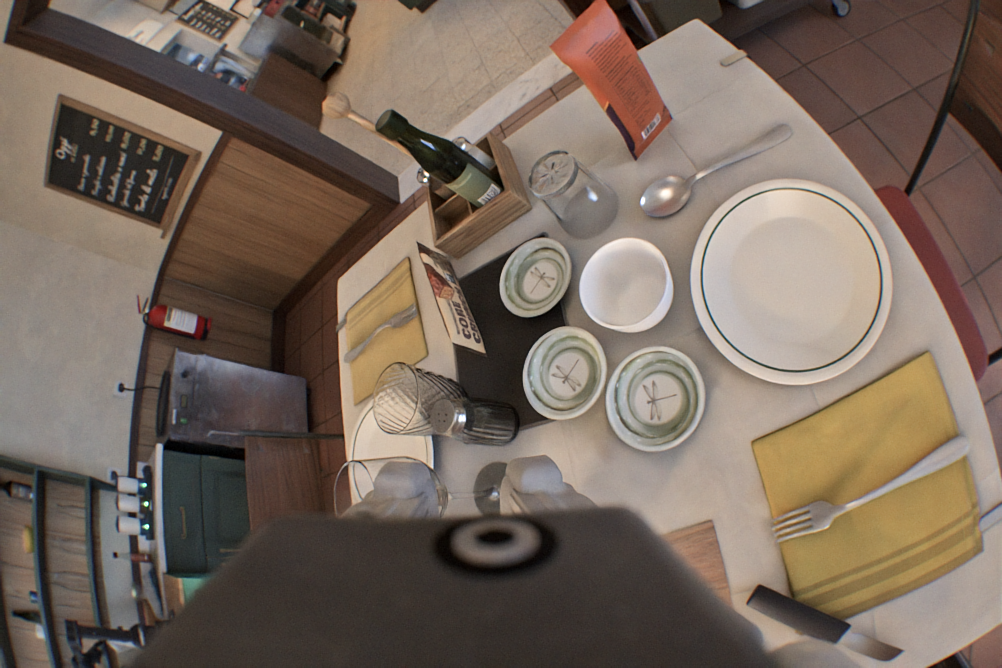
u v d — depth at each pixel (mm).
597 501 389
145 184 1485
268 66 3304
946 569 153
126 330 1780
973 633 103
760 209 336
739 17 968
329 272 2519
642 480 366
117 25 1965
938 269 378
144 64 1033
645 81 353
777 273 321
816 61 909
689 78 422
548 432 444
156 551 1192
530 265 498
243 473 1672
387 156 2442
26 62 590
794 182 310
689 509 331
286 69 3530
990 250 508
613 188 462
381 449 601
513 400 479
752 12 936
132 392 1700
